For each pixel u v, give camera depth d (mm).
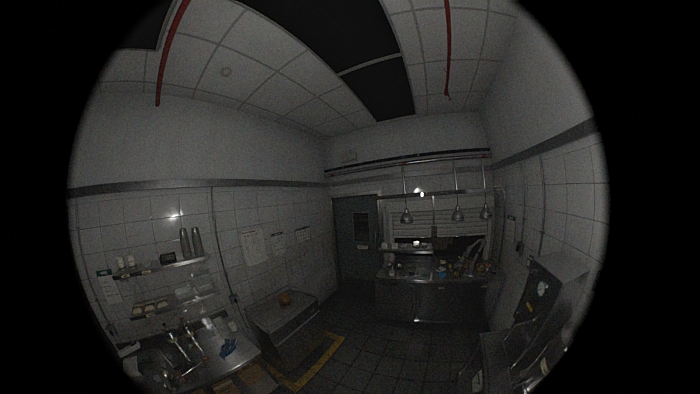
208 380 298
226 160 1328
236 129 1399
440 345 1153
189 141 945
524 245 725
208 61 554
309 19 468
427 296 1559
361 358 1294
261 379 762
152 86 369
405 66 920
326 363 1248
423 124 1947
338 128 2408
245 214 1525
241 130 1458
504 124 875
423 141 1989
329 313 2327
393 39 636
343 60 900
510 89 523
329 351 1459
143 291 423
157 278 595
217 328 786
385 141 2298
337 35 632
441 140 1841
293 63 911
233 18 299
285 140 2073
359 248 2752
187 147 936
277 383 750
